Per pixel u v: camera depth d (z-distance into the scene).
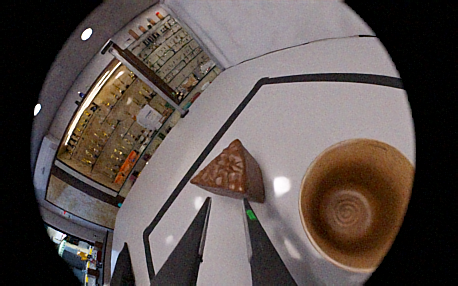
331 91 0.182
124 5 0.927
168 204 0.325
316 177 0.087
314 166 0.080
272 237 0.136
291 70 0.297
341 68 0.186
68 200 1.411
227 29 0.476
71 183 1.420
